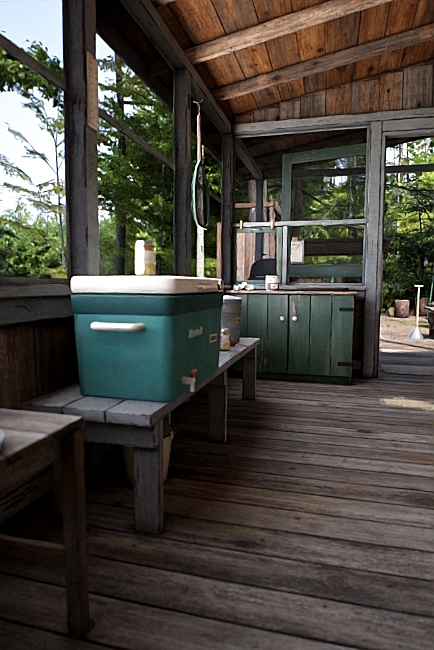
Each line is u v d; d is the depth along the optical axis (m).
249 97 3.555
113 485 1.697
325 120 3.619
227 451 2.054
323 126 3.656
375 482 1.732
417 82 3.443
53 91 11.040
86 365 1.394
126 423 1.236
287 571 1.187
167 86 3.160
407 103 3.476
